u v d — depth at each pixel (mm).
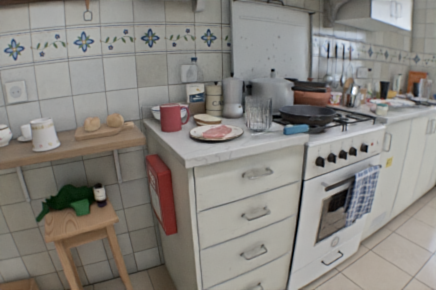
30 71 898
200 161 708
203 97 1182
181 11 1130
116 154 1154
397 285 1174
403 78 2268
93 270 1267
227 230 854
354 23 1557
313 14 1498
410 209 1874
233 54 1263
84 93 1034
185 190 771
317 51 1594
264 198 894
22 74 885
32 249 1076
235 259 917
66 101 1005
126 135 923
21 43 850
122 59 1071
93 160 1129
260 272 1014
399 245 1483
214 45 1257
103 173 1168
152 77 1160
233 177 803
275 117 1170
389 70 2093
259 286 1044
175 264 1159
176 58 1186
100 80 1052
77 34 950
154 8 1069
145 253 1397
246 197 856
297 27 1432
